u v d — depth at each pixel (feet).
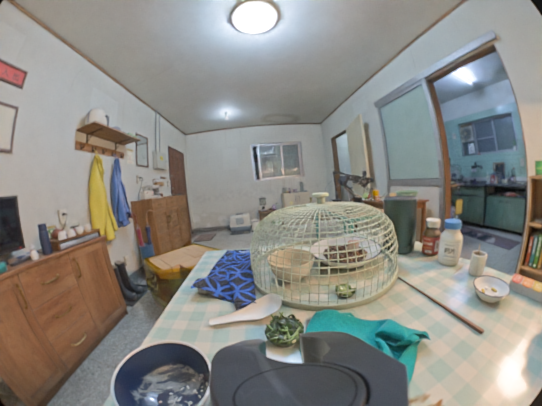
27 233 1.767
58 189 2.854
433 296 0.735
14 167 1.426
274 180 14.755
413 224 1.361
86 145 3.852
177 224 8.777
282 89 8.592
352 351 0.178
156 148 8.713
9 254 1.175
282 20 3.833
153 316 3.815
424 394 0.246
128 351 2.403
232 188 14.554
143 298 4.643
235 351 0.239
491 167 5.430
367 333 0.650
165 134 10.080
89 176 4.112
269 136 14.418
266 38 4.673
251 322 0.889
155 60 4.642
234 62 5.899
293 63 6.270
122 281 4.769
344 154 15.021
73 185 3.424
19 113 1.292
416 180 5.530
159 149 9.141
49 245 1.848
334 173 7.117
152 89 6.436
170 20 3.097
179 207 9.244
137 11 2.331
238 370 0.168
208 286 1.185
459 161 7.886
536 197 1.122
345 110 10.208
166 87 6.630
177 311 0.979
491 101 4.279
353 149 9.540
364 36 4.205
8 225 1.126
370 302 0.893
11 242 1.150
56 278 1.732
